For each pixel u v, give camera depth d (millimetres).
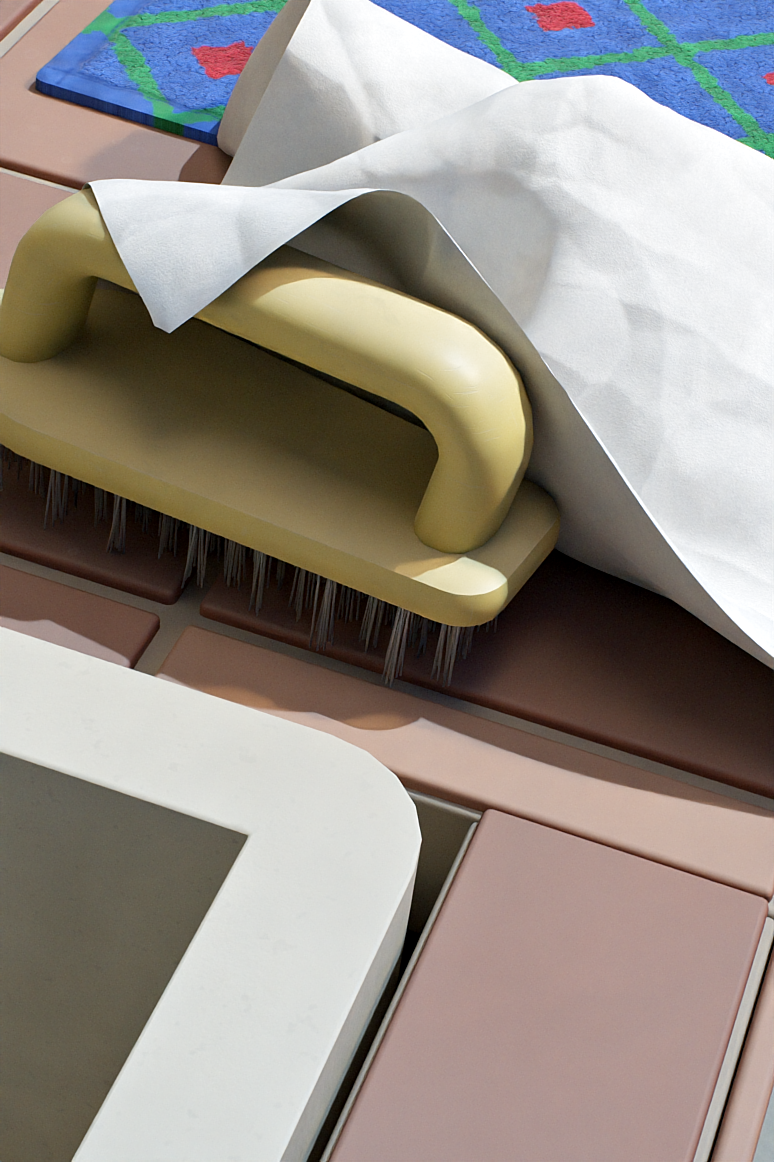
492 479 513
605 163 594
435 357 505
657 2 803
